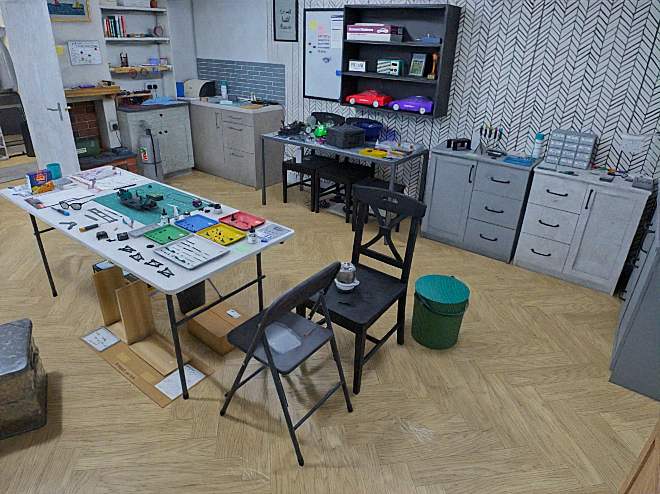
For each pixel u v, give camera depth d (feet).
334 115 14.397
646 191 8.877
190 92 17.240
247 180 16.431
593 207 9.665
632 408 6.903
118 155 14.812
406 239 12.598
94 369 7.331
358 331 6.506
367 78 13.452
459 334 8.605
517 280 10.640
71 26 13.020
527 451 6.133
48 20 10.674
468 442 6.261
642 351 6.960
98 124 15.225
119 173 9.479
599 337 8.627
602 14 9.398
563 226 10.176
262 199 14.614
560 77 10.339
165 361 7.515
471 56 11.414
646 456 3.556
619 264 9.704
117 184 8.807
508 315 9.255
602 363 7.907
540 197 10.272
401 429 6.448
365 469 5.816
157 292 9.592
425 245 12.277
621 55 9.452
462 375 7.545
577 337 8.611
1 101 18.794
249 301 9.419
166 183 16.472
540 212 10.390
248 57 16.105
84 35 13.405
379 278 7.603
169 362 7.496
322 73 14.353
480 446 6.201
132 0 14.340
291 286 10.041
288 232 6.952
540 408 6.884
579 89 10.185
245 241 6.600
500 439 6.319
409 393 7.122
